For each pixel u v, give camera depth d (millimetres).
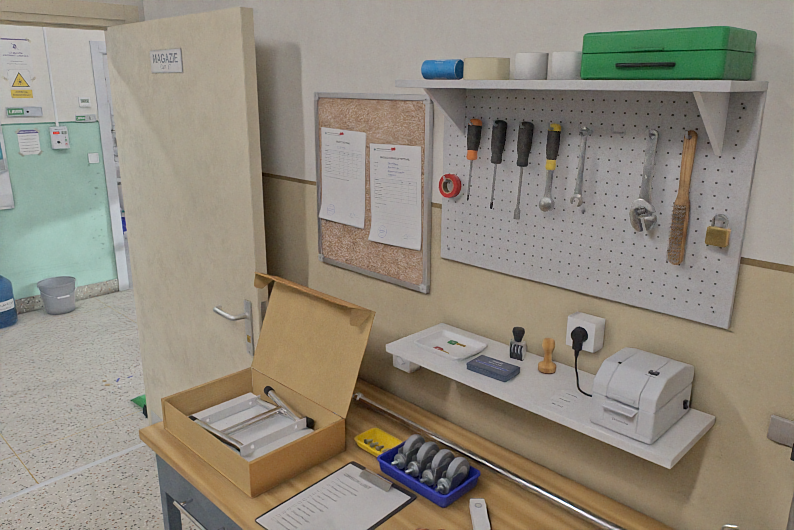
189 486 1679
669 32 1077
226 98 2052
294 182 2224
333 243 2116
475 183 1645
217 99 2096
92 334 4750
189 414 1884
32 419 3557
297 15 2041
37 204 5110
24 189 5022
